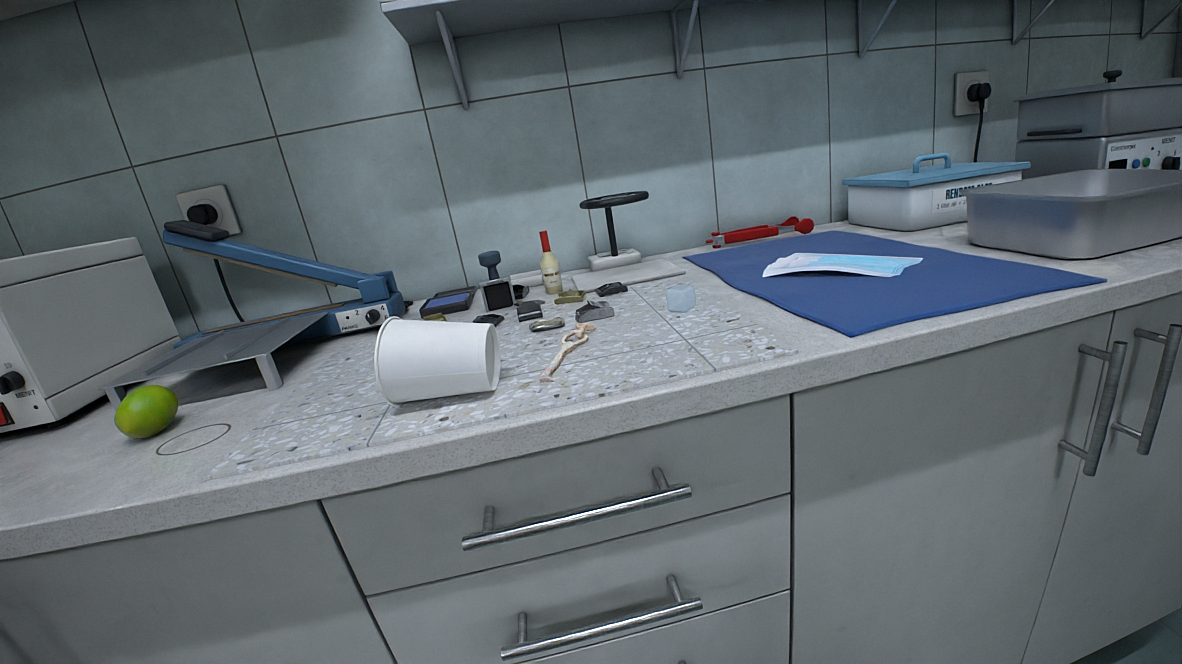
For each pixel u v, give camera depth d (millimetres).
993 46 880
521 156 809
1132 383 518
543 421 357
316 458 350
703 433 432
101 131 688
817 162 896
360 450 352
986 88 863
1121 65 938
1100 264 470
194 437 422
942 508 520
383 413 403
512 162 809
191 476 351
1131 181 597
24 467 413
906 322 413
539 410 369
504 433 355
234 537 388
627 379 390
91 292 567
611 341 482
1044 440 517
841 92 862
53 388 495
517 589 453
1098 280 422
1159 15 916
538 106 788
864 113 881
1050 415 506
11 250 712
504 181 817
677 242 900
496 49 751
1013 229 549
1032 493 542
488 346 418
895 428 469
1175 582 698
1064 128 738
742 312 509
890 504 502
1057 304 407
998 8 858
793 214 921
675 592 457
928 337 393
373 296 676
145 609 396
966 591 579
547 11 686
